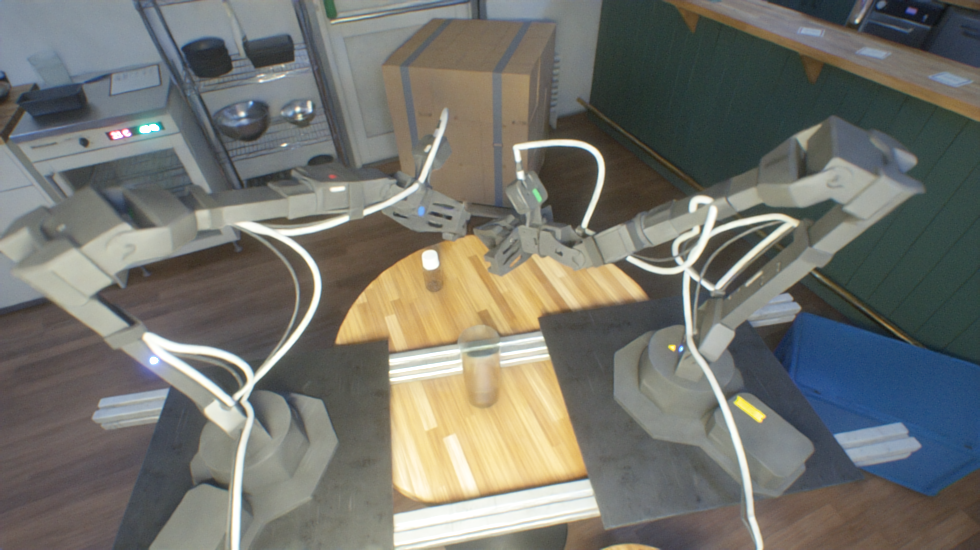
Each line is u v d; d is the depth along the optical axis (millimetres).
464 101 2403
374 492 667
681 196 2991
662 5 2725
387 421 745
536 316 947
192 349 468
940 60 1699
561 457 740
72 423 2016
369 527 635
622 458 687
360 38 2862
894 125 1833
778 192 454
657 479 664
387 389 786
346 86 3003
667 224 550
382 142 3350
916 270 1916
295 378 809
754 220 581
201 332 2350
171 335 2344
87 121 1999
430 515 648
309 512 651
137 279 2646
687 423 712
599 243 594
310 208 539
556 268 1044
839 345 1756
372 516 644
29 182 2100
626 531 1629
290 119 2651
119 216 393
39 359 2270
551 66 2829
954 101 1494
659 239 569
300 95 2959
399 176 659
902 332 1922
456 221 683
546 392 823
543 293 991
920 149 1778
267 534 633
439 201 704
